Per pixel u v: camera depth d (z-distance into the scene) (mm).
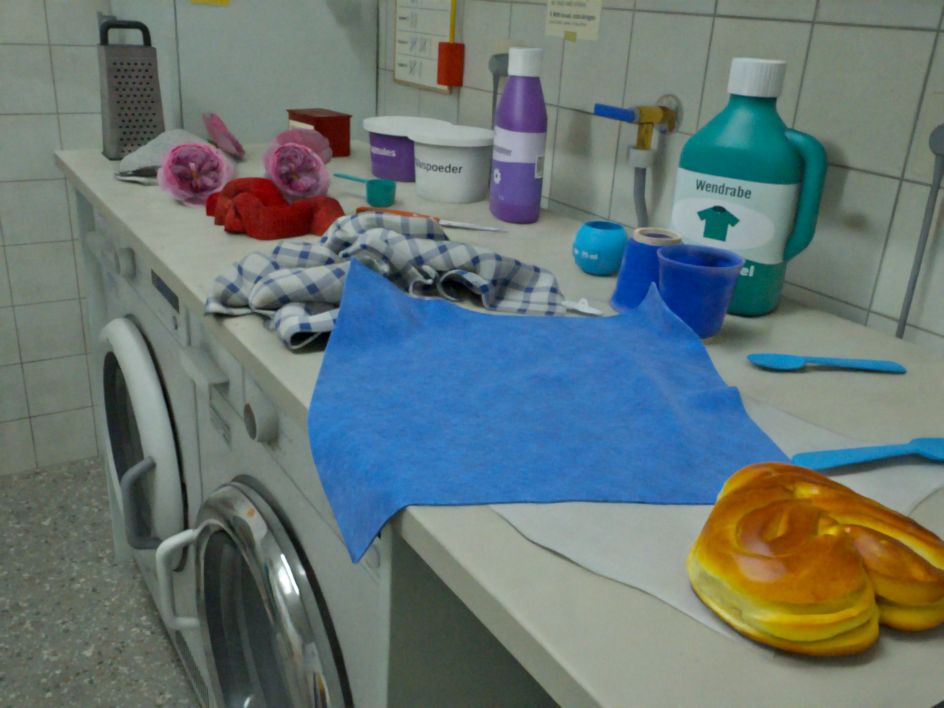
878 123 945
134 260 1385
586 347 827
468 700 764
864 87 952
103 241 1536
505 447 632
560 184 1420
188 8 1631
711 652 447
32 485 2194
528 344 825
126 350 1390
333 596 862
